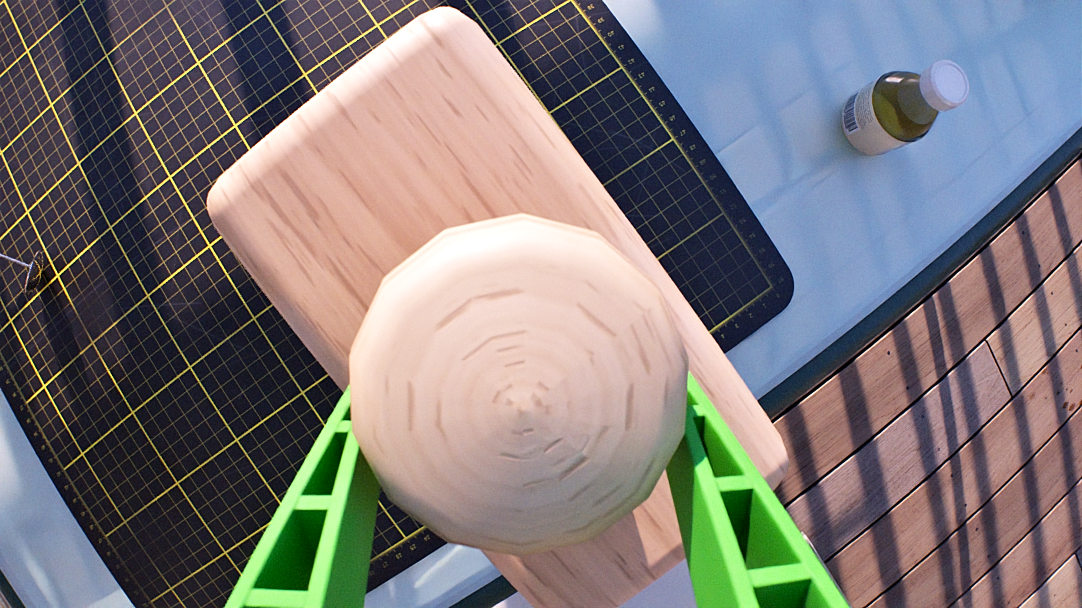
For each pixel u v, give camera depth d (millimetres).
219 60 357
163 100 356
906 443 1104
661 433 83
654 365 82
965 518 1110
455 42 115
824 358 372
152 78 356
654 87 365
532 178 118
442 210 118
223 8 357
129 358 356
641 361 82
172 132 356
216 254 358
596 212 121
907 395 1104
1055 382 1116
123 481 356
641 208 365
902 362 1103
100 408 356
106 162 355
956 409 1107
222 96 357
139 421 357
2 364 353
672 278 366
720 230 366
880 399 1102
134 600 357
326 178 115
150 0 355
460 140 116
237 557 359
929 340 1105
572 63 364
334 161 115
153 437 357
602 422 82
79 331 355
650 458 84
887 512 1109
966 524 1110
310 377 360
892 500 1104
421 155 116
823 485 1099
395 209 117
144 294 356
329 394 360
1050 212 1114
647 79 365
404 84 114
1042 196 1113
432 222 118
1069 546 1120
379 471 83
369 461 83
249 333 359
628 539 128
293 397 360
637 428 82
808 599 70
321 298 118
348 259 117
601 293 80
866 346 1119
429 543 362
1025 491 1115
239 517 359
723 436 92
